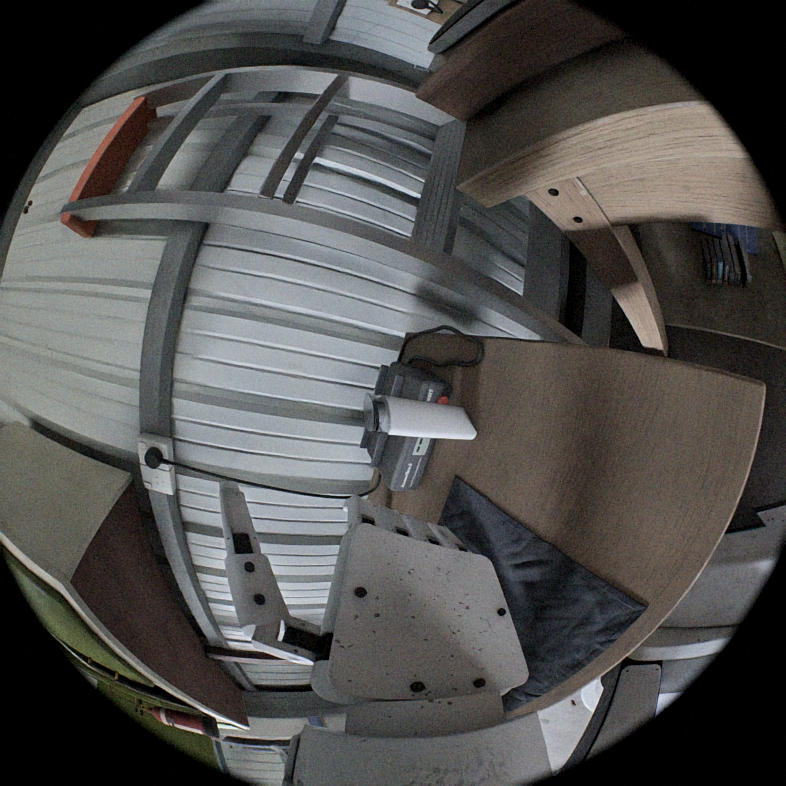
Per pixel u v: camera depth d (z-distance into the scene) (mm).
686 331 400
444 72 95
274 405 546
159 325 333
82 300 252
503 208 670
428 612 69
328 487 625
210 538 490
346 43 220
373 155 483
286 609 58
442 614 70
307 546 611
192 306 420
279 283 478
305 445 565
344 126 450
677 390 101
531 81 85
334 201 481
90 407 306
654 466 110
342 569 85
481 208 636
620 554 110
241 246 427
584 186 143
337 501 623
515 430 247
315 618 677
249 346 478
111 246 267
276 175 243
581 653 83
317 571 640
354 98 285
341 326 576
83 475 212
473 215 630
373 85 246
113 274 291
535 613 151
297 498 577
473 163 170
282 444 542
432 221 350
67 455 208
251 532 85
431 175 363
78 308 249
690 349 388
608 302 501
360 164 479
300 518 589
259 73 165
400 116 474
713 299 225
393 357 613
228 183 370
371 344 590
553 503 186
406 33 183
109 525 199
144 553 301
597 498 149
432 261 333
